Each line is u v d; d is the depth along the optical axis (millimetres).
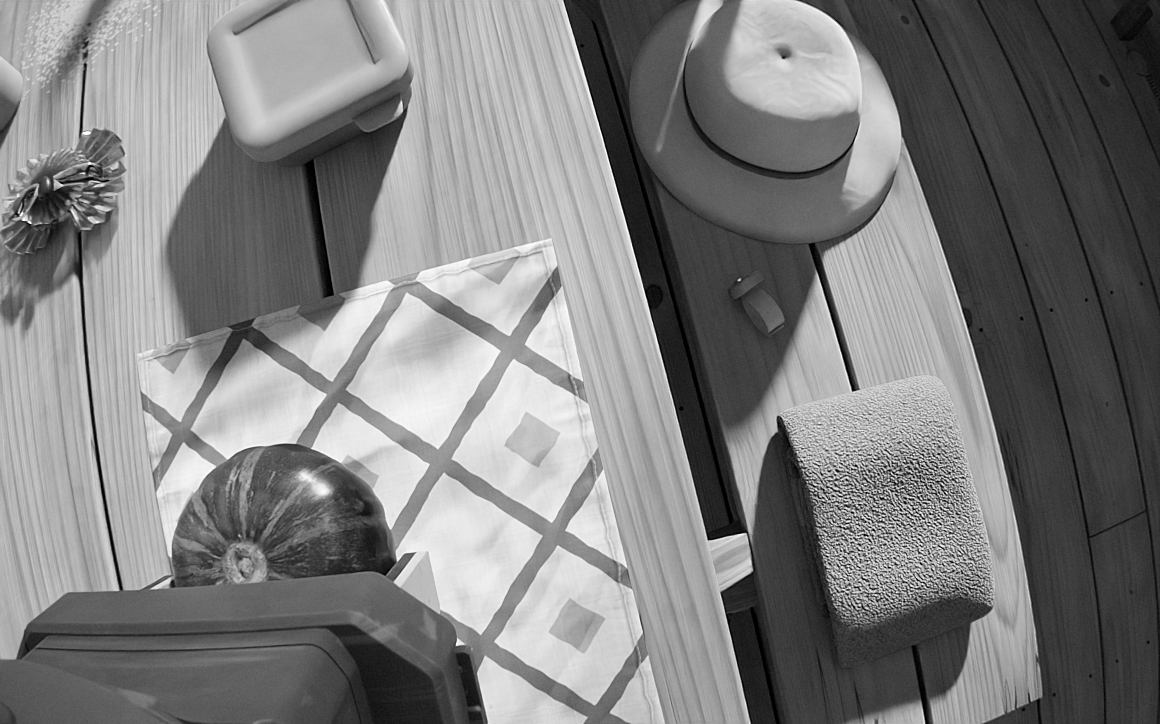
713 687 443
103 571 472
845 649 693
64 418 491
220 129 517
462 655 185
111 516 478
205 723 125
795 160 732
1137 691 1087
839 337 785
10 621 470
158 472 480
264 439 479
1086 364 1191
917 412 705
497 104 507
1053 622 1127
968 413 752
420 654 167
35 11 557
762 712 1139
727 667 444
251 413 482
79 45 543
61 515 480
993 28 1302
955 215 1243
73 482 483
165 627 165
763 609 749
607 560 457
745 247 791
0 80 501
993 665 709
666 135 795
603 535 459
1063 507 1156
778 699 1140
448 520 466
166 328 496
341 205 502
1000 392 1193
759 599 762
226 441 481
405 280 490
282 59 469
